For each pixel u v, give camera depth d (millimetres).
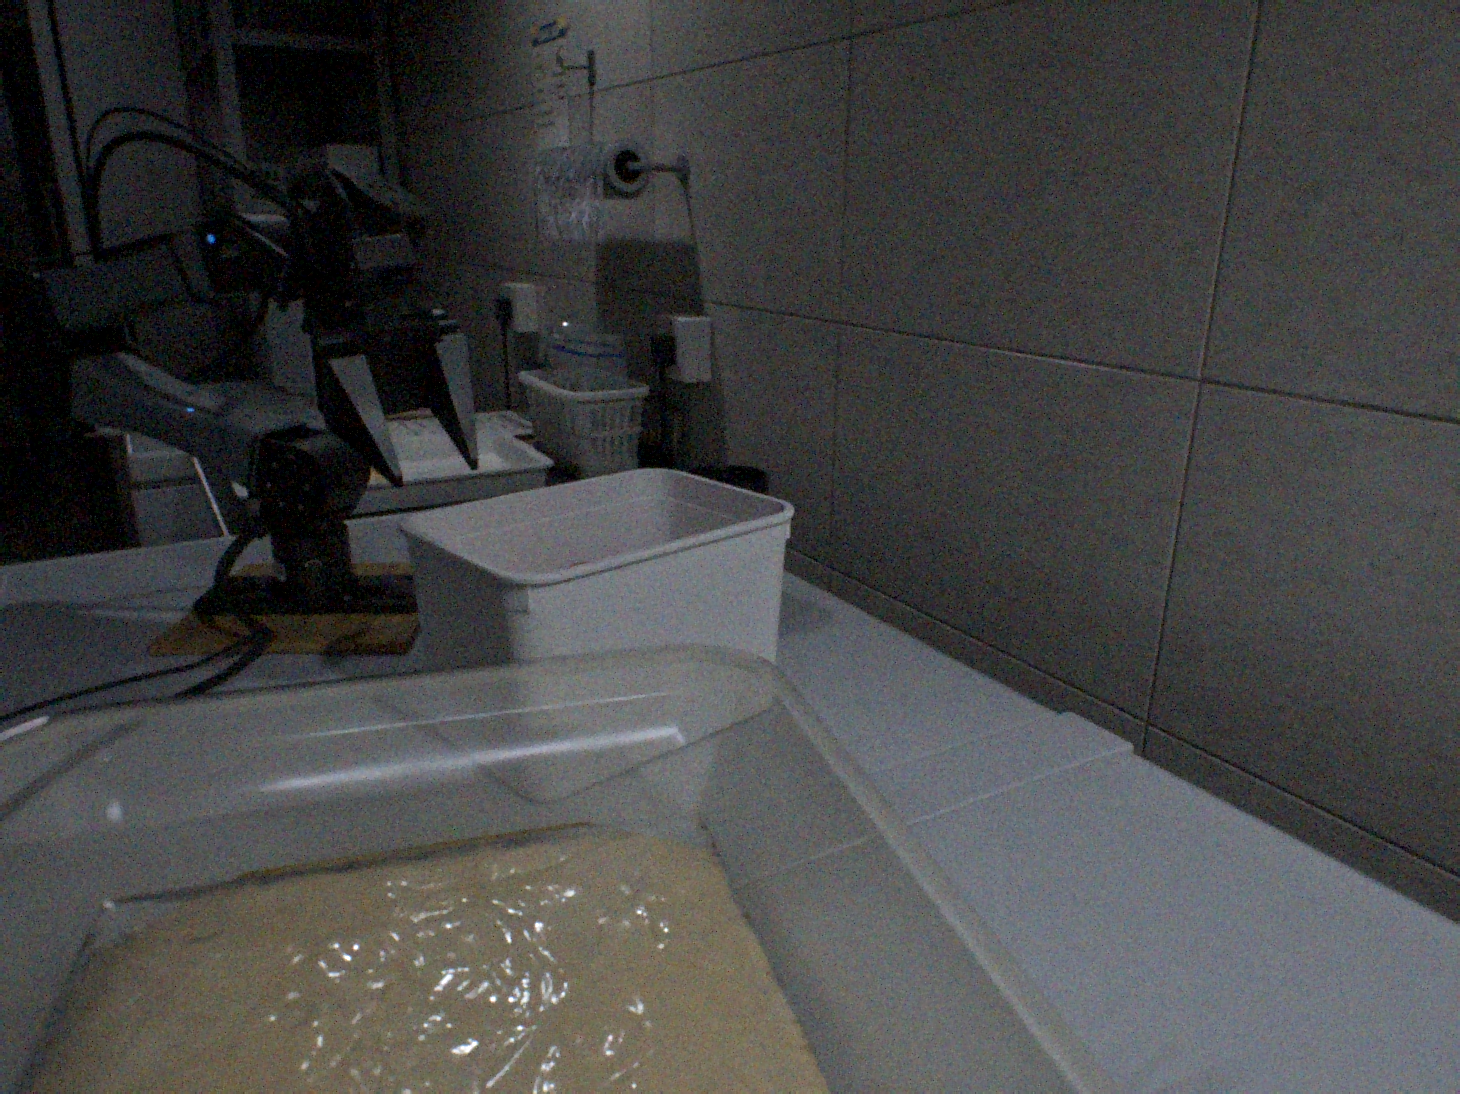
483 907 458
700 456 1459
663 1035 388
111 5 2926
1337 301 672
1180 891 554
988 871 569
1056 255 863
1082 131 822
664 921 450
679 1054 379
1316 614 717
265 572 991
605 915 453
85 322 871
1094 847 592
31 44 5228
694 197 1362
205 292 826
